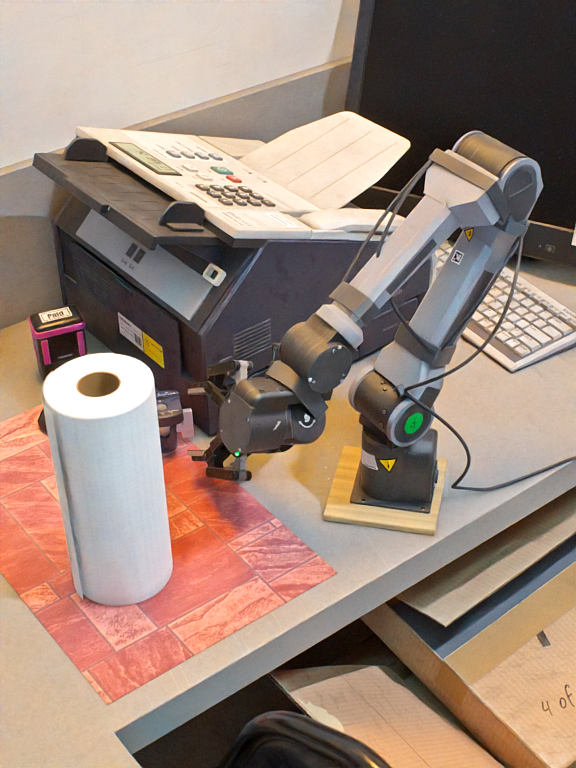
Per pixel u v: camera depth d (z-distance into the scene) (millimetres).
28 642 1291
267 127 1881
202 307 1474
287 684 1465
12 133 1636
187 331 1497
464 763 1480
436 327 1340
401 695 1586
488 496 1462
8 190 1651
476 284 1329
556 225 1797
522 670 1559
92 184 1492
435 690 1599
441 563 1432
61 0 1585
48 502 1463
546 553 1619
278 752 1139
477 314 1732
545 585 1654
